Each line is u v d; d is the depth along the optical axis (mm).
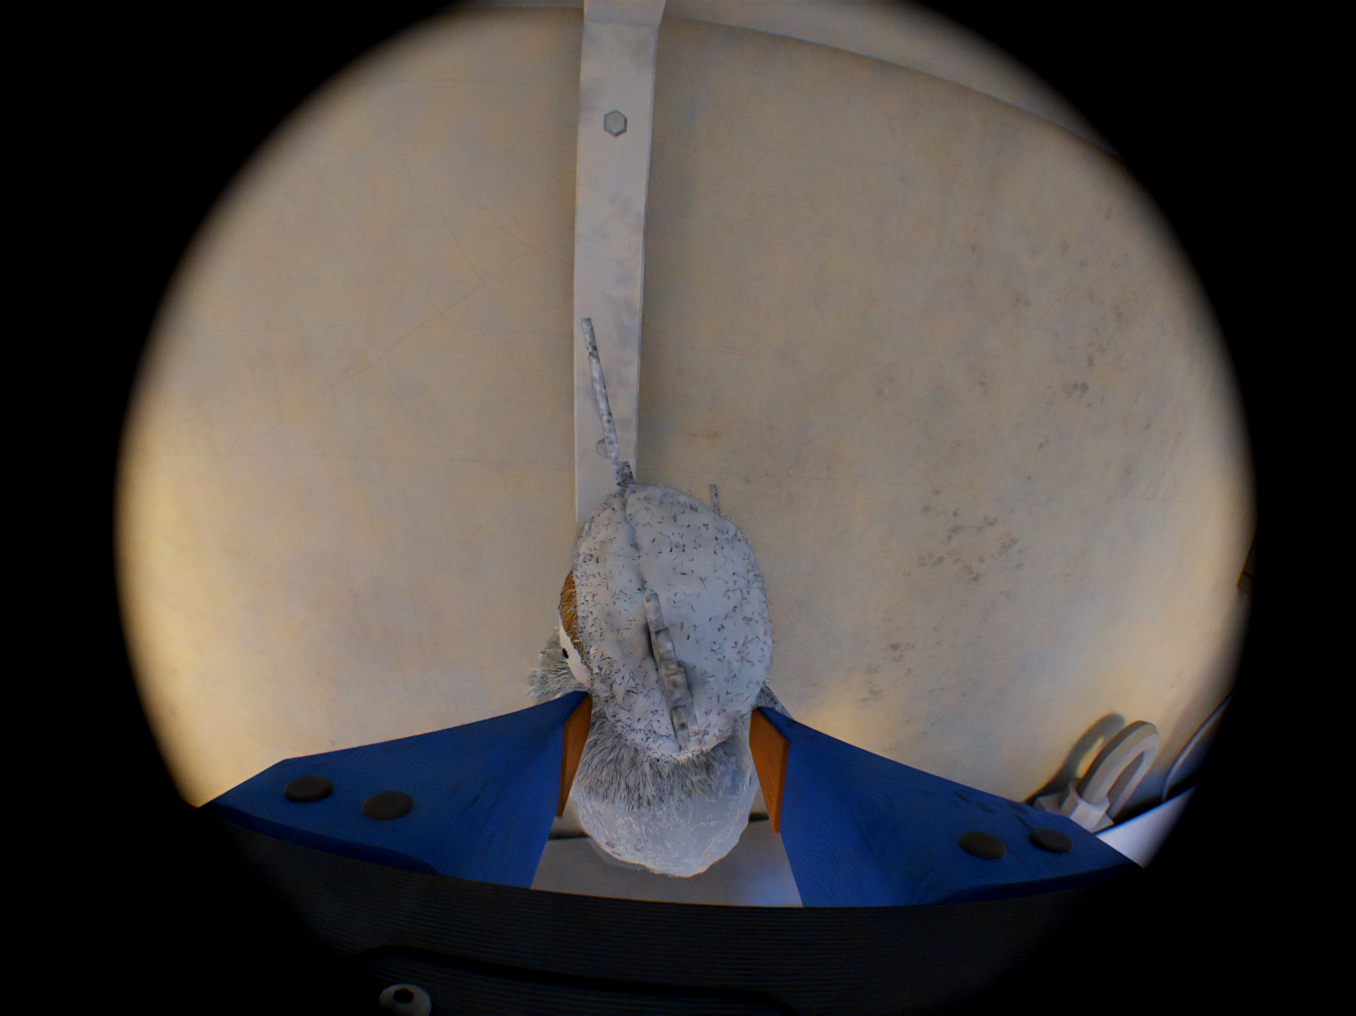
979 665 288
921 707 294
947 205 181
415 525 199
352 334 166
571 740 88
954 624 270
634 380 169
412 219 155
